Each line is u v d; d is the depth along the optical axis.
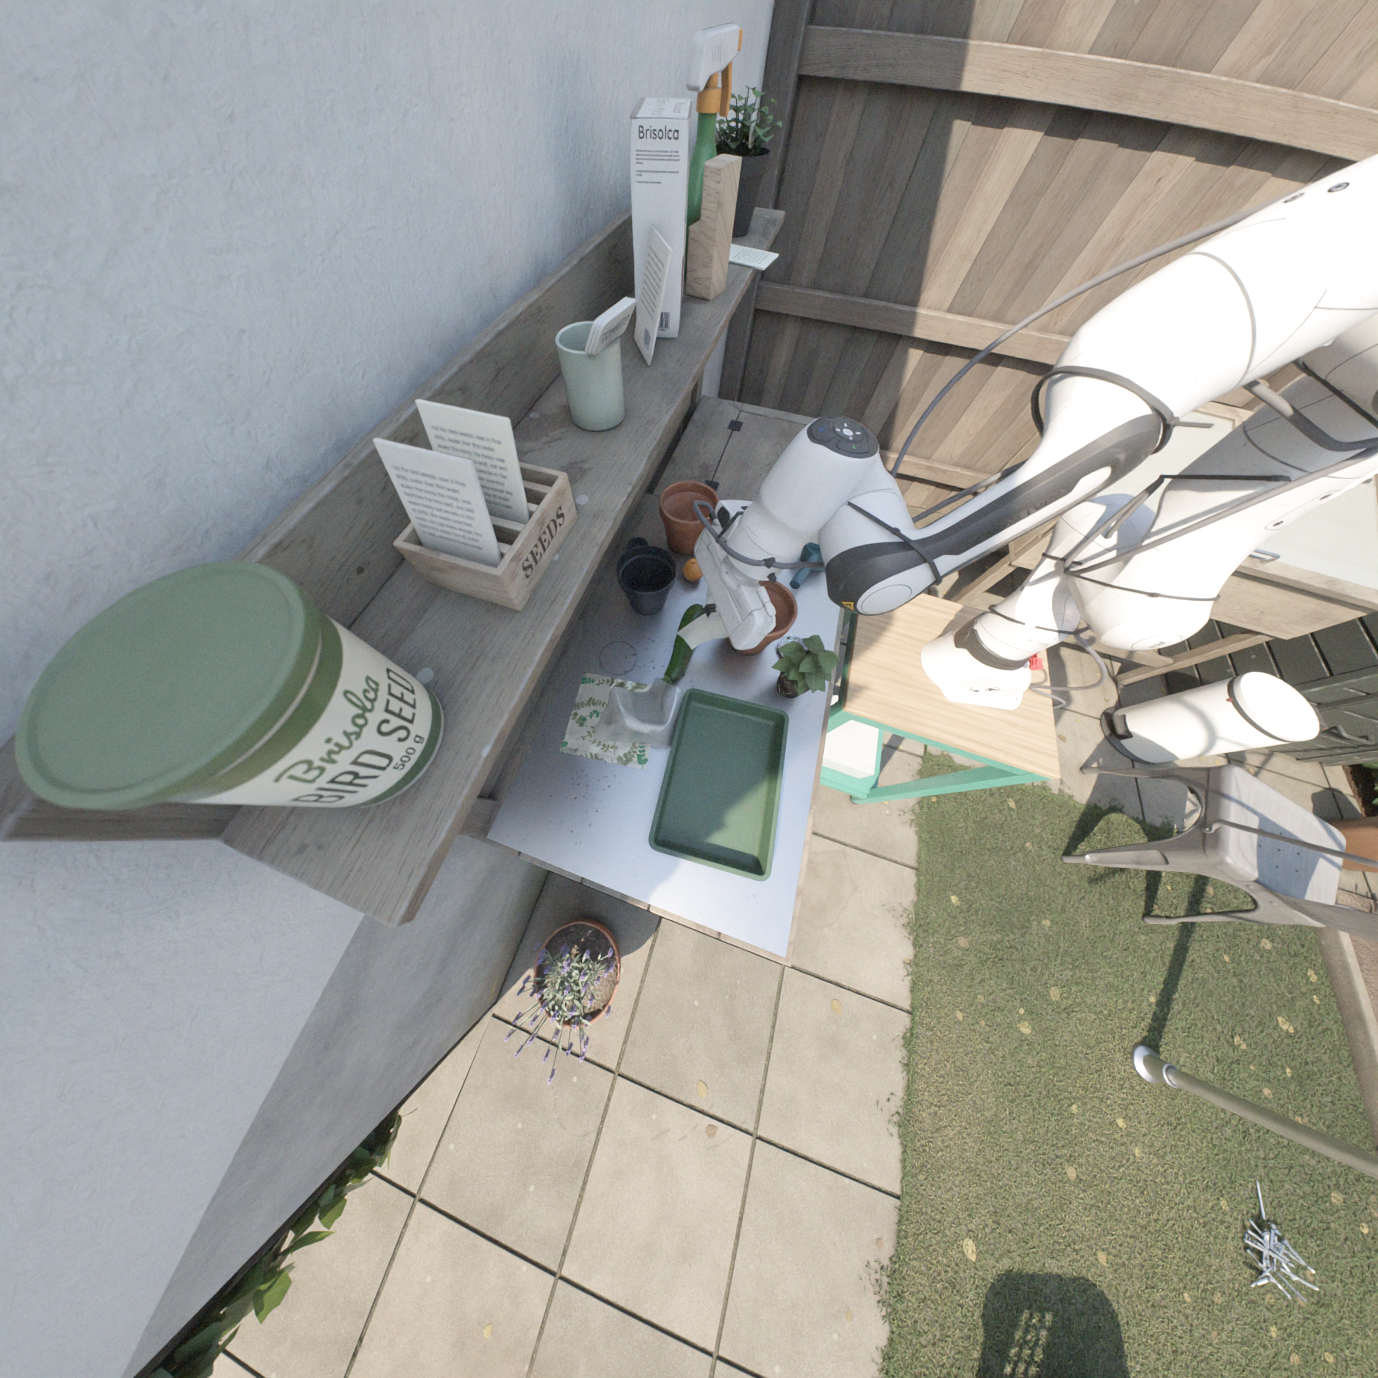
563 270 0.412
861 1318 0.892
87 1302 0.265
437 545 0.286
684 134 0.350
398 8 0.225
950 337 1.302
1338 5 0.639
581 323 0.369
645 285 0.444
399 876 0.226
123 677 0.143
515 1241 0.946
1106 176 0.935
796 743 0.673
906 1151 1.025
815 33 0.877
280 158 0.202
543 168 0.381
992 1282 0.915
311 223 0.225
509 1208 0.973
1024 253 1.099
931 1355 0.863
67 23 0.128
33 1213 0.223
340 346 0.264
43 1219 0.229
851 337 1.422
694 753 0.660
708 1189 0.994
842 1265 0.933
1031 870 1.343
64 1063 0.225
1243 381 0.244
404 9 0.228
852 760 1.265
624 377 0.466
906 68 0.880
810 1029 1.147
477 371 0.344
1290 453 0.316
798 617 0.791
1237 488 0.352
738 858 0.588
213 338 0.203
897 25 0.849
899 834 1.394
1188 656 1.436
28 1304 0.228
